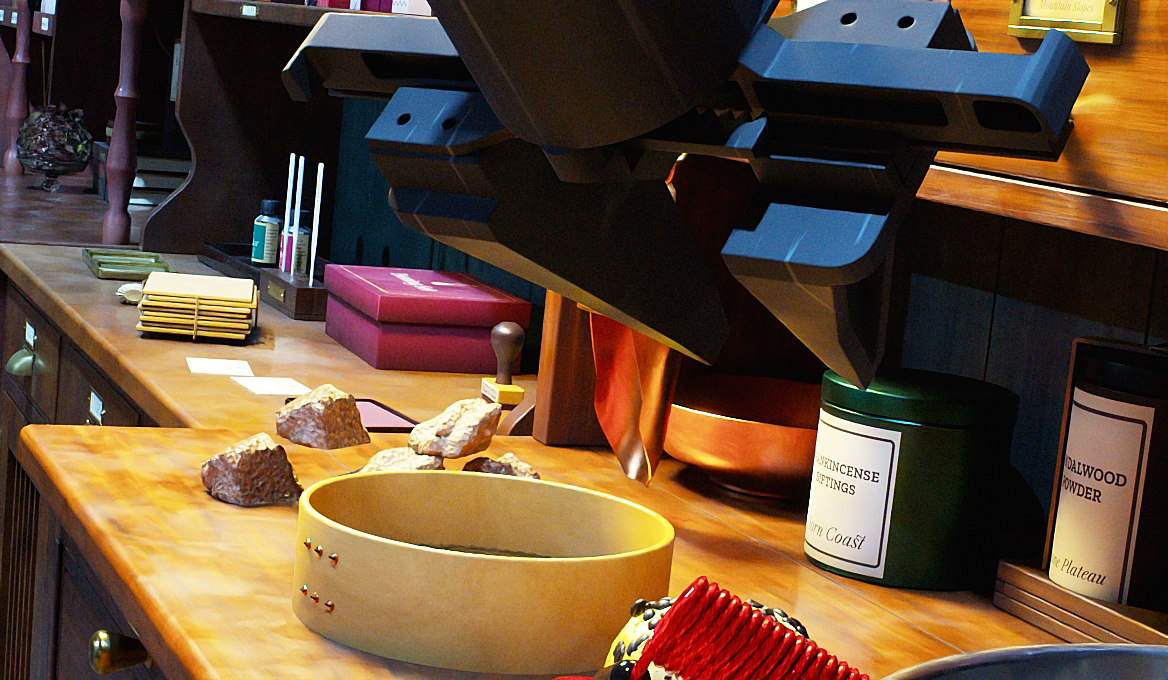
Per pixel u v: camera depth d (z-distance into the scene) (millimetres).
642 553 894
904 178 385
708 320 479
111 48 3413
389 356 1828
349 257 2492
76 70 3397
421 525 1013
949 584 1079
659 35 374
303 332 1991
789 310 410
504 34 373
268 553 1017
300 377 1747
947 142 380
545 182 438
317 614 895
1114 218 838
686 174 1361
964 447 1069
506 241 430
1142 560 982
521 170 431
